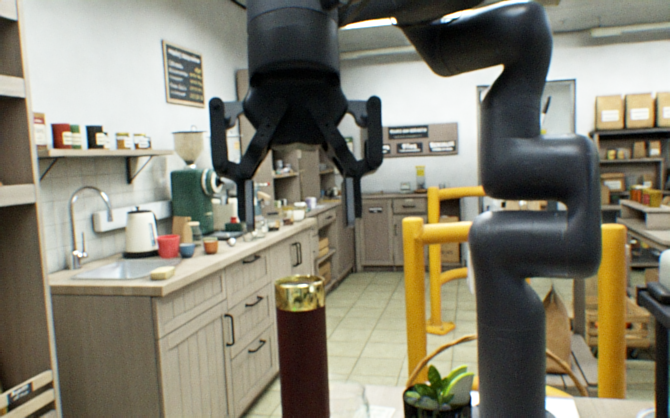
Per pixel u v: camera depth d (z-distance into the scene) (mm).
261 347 3068
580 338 3151
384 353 3797
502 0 4646
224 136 434
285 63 424
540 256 747
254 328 2962
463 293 5290
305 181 5698
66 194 2484
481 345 807
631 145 5959
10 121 1793
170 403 2128
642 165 5953
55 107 2430
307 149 454
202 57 3758
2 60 1777
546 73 803
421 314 2224
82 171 2589
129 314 2078
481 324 803
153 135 3181
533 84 795
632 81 5915
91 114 2661
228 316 2606
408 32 790
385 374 3435
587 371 2688
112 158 2809
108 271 2474
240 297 2791
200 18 3773
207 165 3825
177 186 3163
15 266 1848
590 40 5971
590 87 6019
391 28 5493
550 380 2605
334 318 4671
